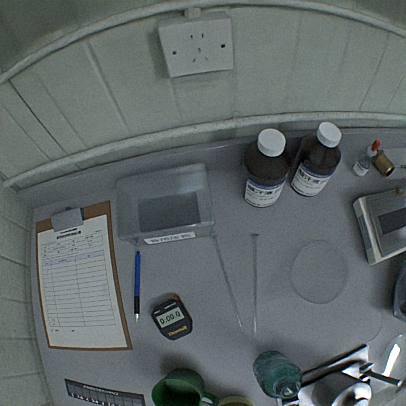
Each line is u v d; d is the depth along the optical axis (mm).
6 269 405
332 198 487
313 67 328
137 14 205
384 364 326
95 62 273
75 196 534
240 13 235
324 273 432
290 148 492
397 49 247
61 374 379
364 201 431
